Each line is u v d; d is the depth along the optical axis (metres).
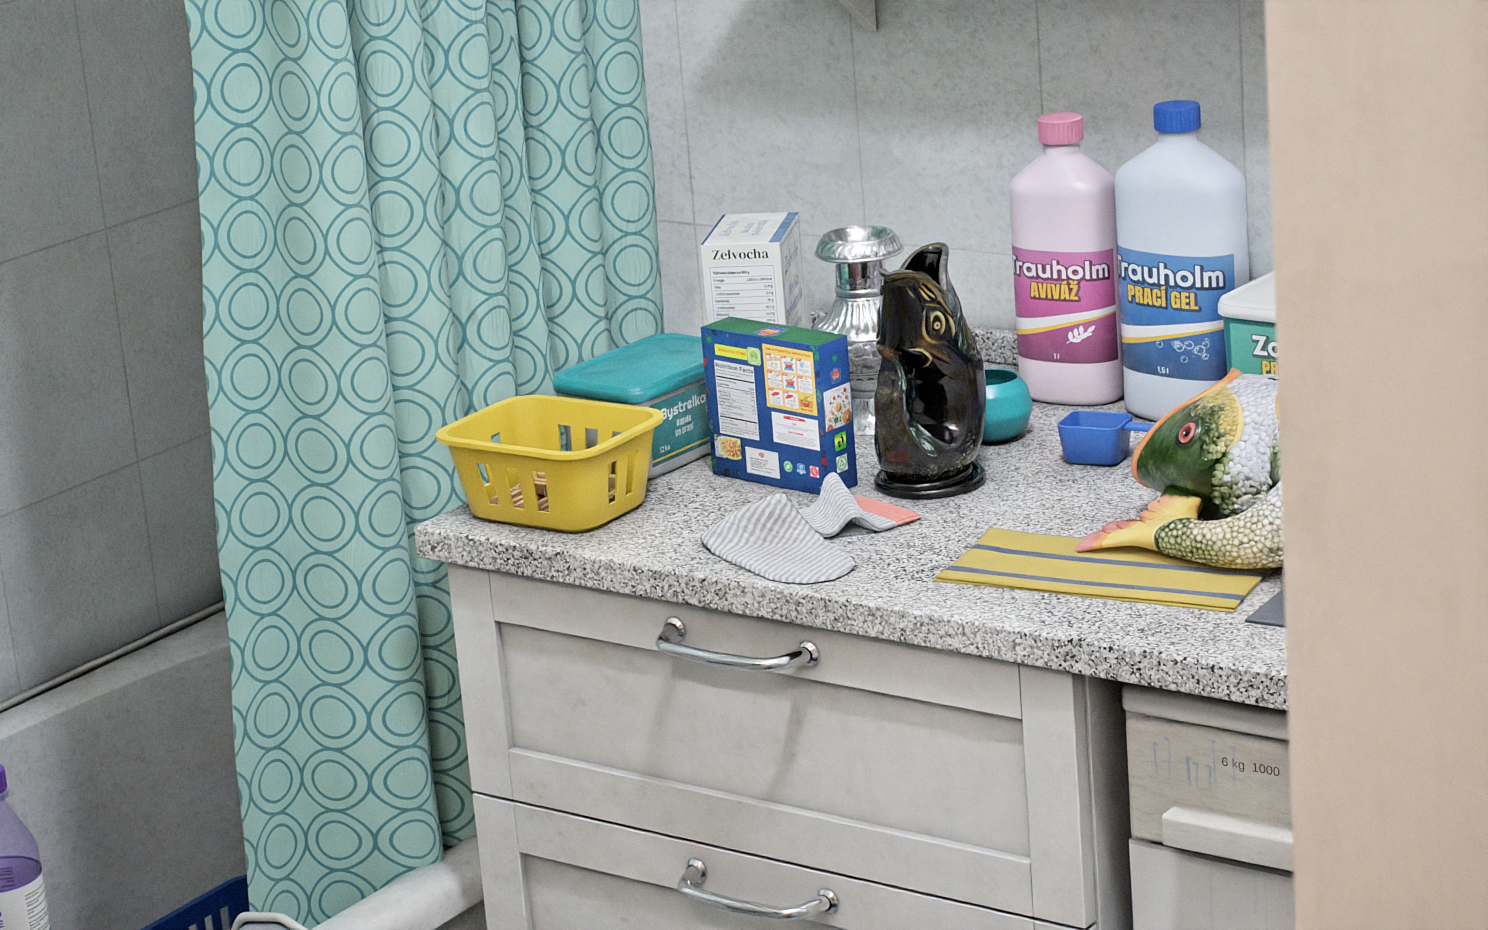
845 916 2.680
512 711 2.841
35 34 3.391
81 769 3.464
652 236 3.155
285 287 2.836
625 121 3.111
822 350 2.771
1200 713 2.464
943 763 2.587
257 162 2.816
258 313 2.847
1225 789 2.468
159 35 3.528
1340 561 0.927
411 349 2.914
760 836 2.708
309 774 2.955
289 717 2.939
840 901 2.679
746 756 2.703
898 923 2.650
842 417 2.802
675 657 2.717
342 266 2.807
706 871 2.752
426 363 2.923
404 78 2.852
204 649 3.575
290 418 2.864
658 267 3.169
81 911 3.476
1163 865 2.526
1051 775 2.520
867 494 2.806
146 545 3.598
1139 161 2.879
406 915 2.922
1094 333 2.965
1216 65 2.932
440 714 3.020
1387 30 0.862
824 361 2.774
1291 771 0.969
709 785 2.735
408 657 2.934
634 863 2.799
